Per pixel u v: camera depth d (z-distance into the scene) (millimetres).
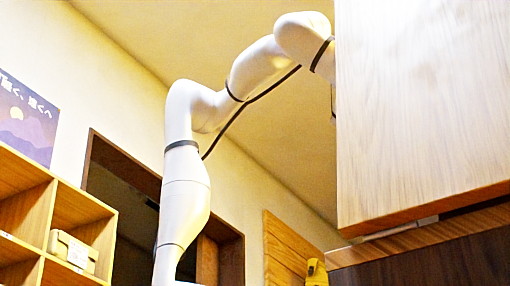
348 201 764
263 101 3201
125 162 2710
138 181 2824
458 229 700
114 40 2861
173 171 1296
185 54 2935
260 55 1243
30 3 2497
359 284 731
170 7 2714
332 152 3547
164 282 1174
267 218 3466
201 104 1382
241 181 3408
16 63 2336
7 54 2314
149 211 4018
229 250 3235
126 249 4273
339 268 754
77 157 2444
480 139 717
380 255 734
